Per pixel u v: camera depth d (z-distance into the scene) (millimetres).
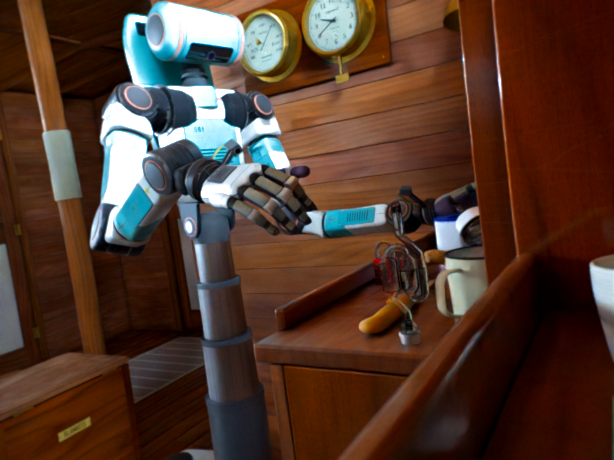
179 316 4270
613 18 390
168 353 3687
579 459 228
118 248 996
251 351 1407
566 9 404
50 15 2727
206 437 2337
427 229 1435
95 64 3676
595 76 400
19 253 3837
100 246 982
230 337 1371
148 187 792
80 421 1913
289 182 647
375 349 564
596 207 411
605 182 405
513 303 336
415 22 1378
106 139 1140
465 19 464
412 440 173
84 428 1924
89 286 2298
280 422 638
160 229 4242
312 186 1608
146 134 1166
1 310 3716
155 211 825
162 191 761
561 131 416
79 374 1968
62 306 4080
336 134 1541
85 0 2550
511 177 438
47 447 1807
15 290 3797
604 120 400
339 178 1555
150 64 1343
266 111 1464
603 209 408
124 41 1322
